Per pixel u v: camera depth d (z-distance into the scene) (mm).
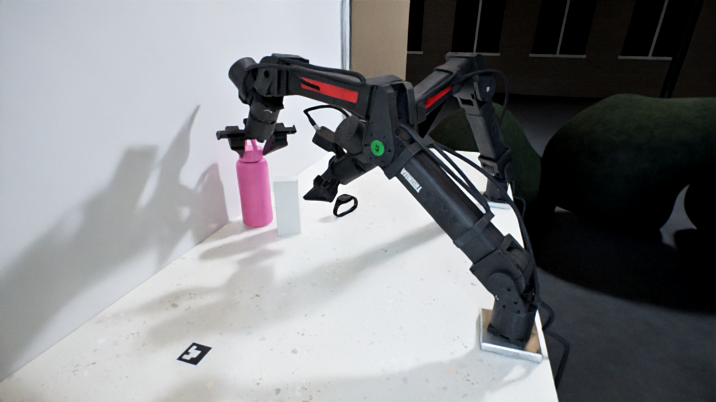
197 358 524
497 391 483
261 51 967
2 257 467
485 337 553
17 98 461
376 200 1074
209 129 812
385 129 525
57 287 538
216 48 800
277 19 1023
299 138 1254
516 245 537
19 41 455
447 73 762
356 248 817
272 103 690
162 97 677
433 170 544
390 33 2639
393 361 526
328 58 1408
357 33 1914
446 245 837
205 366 512
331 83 571
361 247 822
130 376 494
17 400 458
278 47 1047
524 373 510
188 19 713
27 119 474
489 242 512
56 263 532
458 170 558
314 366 515
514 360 531
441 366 519
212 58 792
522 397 475
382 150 539
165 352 534
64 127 519
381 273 729
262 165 853
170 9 669
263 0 946
